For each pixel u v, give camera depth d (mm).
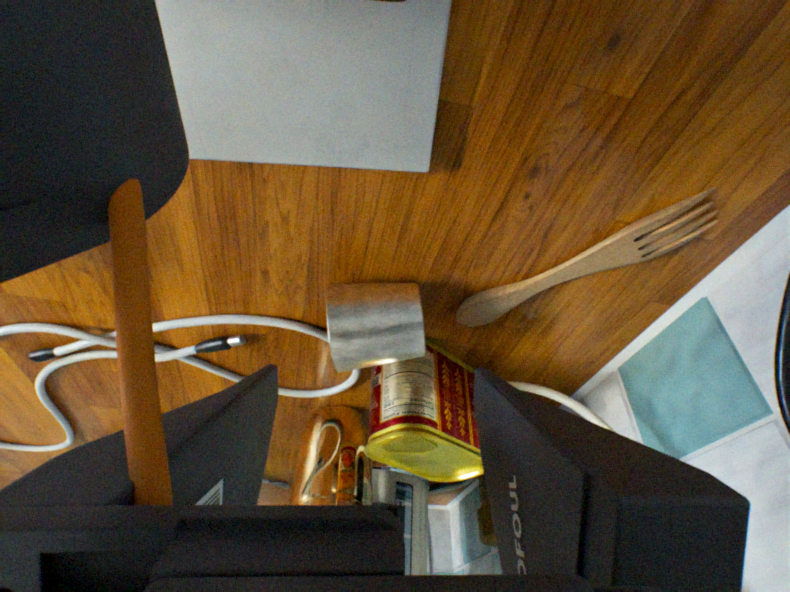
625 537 66
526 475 97
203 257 282
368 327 265
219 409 97
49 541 55
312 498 375
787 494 234
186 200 247
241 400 106
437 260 283
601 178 235
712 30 181
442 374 342
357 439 418
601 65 191
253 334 348
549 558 85
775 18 178
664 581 67
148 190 81
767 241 263
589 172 232
